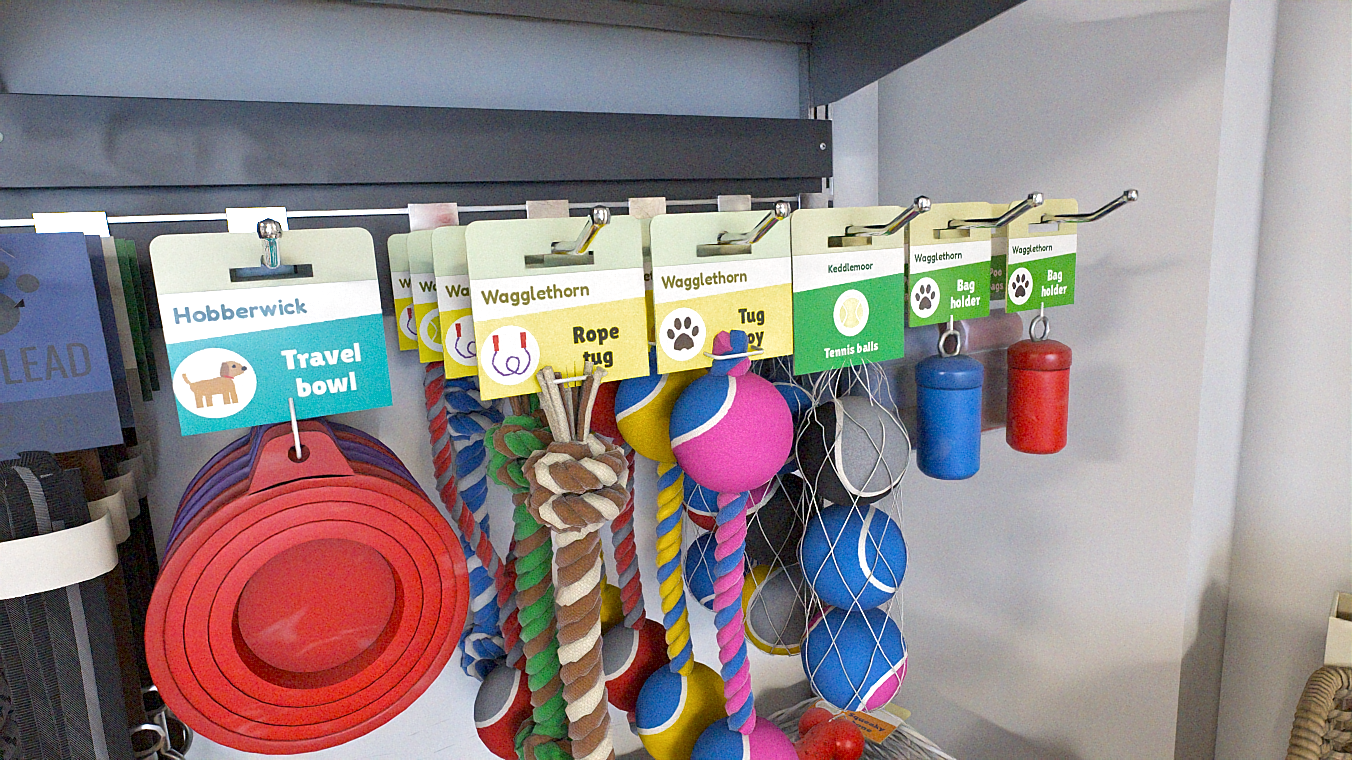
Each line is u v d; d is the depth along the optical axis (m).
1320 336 0.725
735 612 0.408
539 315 0.333
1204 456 0.653
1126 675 0.697
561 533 0.345
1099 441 0.680
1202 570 0.694
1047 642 0.744
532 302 0.331
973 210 0.472
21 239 0.287
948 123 0.728
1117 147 0.633
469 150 0.553
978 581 0.784
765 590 0.508
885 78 0.766
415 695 0.383
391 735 0.615
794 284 0.406
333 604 0.370
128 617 0.348
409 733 0.623
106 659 0.315
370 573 0.377
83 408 0.303
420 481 0.600
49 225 0.440
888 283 0.439
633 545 0.531
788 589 0.505
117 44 0.472
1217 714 0.834
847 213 0.417
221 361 0.328
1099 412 0.676
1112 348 0.660
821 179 0.733
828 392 0.536
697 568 0.571
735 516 0.395
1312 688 0.554
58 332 0.296
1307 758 0.517
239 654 0.343
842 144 0.760
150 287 0.471
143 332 0.431
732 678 0.413
